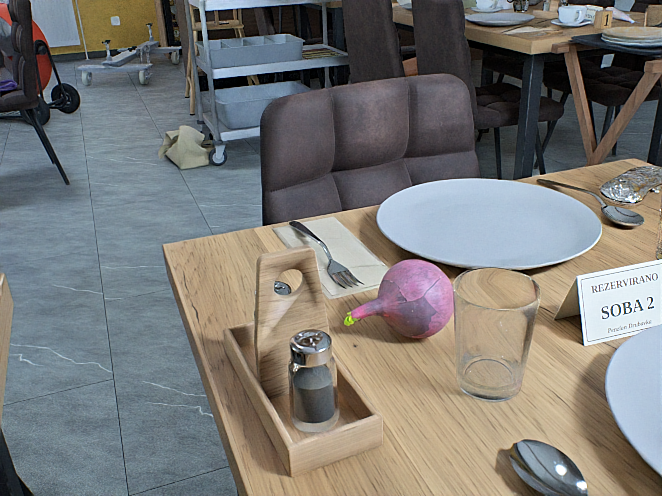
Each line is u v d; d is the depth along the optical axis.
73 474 1.478
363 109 0.986
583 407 0.514
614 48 1.900
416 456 0.473
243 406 0.530
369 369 0.569
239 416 0.519
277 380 0.522
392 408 0.521
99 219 2.823
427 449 0.479
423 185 0.901
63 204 2.999
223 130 3.404
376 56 2.863
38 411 1.681
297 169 0.964
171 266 0.761
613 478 0.448
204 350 0.604
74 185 3.227
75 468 1.494
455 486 0.446
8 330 0.712
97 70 5.363
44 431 1.611
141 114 4.483
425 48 2.539
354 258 0.756
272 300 0.490
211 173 3.317
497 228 0.804
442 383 0.548
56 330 2.028
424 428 0.499
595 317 0.589
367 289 0.694
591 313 0.588
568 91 2.870
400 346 0.598
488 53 3.580
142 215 2.846
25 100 2.984
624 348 0.542
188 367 1.830
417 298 0.570
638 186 0.870
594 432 0.489
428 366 0.570
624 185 0.863
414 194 0.885
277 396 0.529
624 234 0.795
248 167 3.382
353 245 0.788
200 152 3.395
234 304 0.677
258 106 3.391
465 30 2.486
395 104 1.010
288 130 0.938
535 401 0.523
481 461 0.466
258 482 0.456
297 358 0.464
